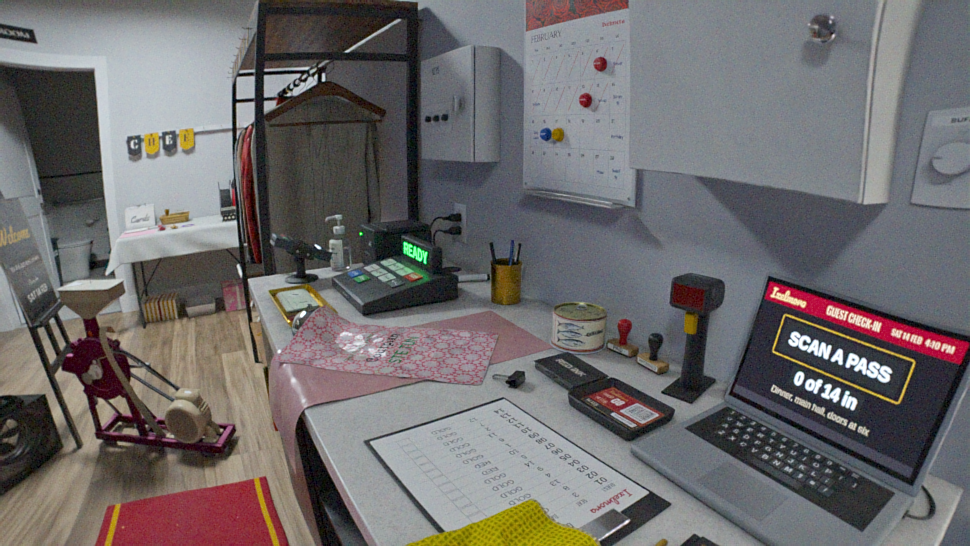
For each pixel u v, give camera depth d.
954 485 0.465
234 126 2.477
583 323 0.891
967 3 0.414
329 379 0.792
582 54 0.946
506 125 1.230
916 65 0.448
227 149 3.849
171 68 3.386
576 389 0.736
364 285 1.196
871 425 0.481
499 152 1.270
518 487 0.540
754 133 0.526
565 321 0.903
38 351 1.682
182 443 1.879
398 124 1.820
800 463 0.512
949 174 0.432
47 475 1.613
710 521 0.463
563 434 0.653
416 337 0.977
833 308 0.560
